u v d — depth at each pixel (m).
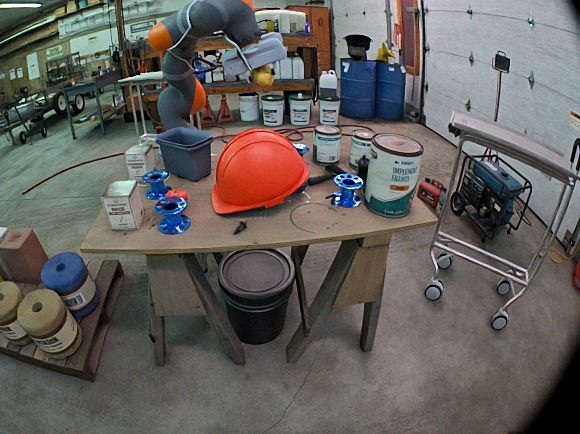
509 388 0.468
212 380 1.013
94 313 1.212
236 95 5.807
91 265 1.526
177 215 0.755
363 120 3.907
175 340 1.212
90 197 2.508
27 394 0.819
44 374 0.953
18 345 0.965
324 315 0.876
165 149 1.022
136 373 1.040
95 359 1.073
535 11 0.867
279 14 3.439
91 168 3.115
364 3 4.772
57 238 1.964
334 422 0.753
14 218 2.250
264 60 0.831
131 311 1.373
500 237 1.382
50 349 0.904
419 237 1.624
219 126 3.955
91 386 0.948
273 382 0.979
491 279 1.112
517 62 1.422
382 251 0.719
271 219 0.771
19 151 4.218
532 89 1.297
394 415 0.692
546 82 1.060
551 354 0.404
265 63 0.838
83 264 1.206
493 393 0.513
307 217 0.763
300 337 0.991
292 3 7.534
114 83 8.265
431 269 1.355
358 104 3.823
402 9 3.581
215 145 3.361
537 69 1.144
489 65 1.909
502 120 1.887
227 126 3.967
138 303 1.424
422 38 3.116
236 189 0.760
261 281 1.056
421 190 1.979
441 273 1.304
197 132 1.037
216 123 4.136
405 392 0.771
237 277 1.087
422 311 1.123
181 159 0.984
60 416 0.766
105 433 0.740
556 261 0.884
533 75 1.228
